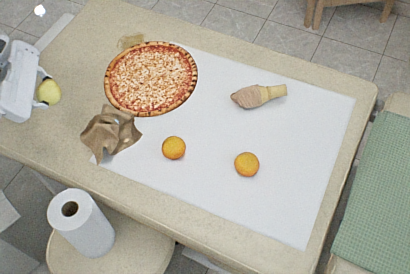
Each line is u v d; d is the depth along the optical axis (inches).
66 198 40.36
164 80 49.72
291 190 41.66
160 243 46.95
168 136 45.84
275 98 47.87
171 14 95.64
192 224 40.39
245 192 41.80
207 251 39.70
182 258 65.53
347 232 38.28
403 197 39.74
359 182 41.02
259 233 39.57
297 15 93.36
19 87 37.12
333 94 47.75
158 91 48.87
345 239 38.00
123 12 57.16
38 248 67.10
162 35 54.34
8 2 100.87
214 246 39.27
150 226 42.39
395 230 38.03
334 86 48.46
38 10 98.75
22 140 46.66
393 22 90.67
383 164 41.75
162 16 56.35
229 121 46.49
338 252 37.59
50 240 47.99
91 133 44.79
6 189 73.66
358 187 40.73
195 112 47.39
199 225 40.30
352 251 37.47
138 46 52.82
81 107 48.69
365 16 92.09
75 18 57.13
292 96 47.90
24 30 95.30
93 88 50.16
